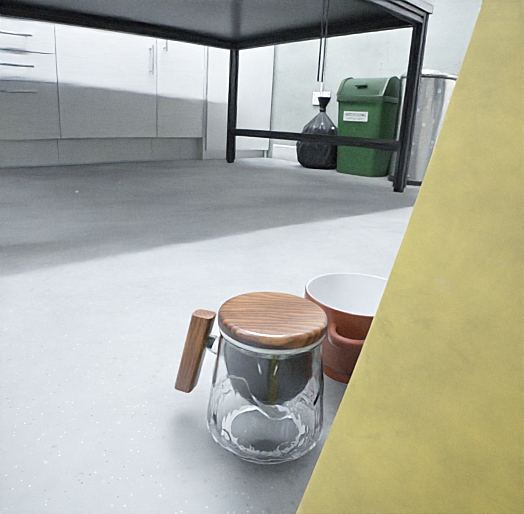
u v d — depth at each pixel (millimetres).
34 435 344
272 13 1767
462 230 161
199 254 847
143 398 403
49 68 2043
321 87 2740
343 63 2591
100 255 814
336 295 500
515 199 149
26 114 2034
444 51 2115
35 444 334
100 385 419
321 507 196
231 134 2637
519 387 144
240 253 866
